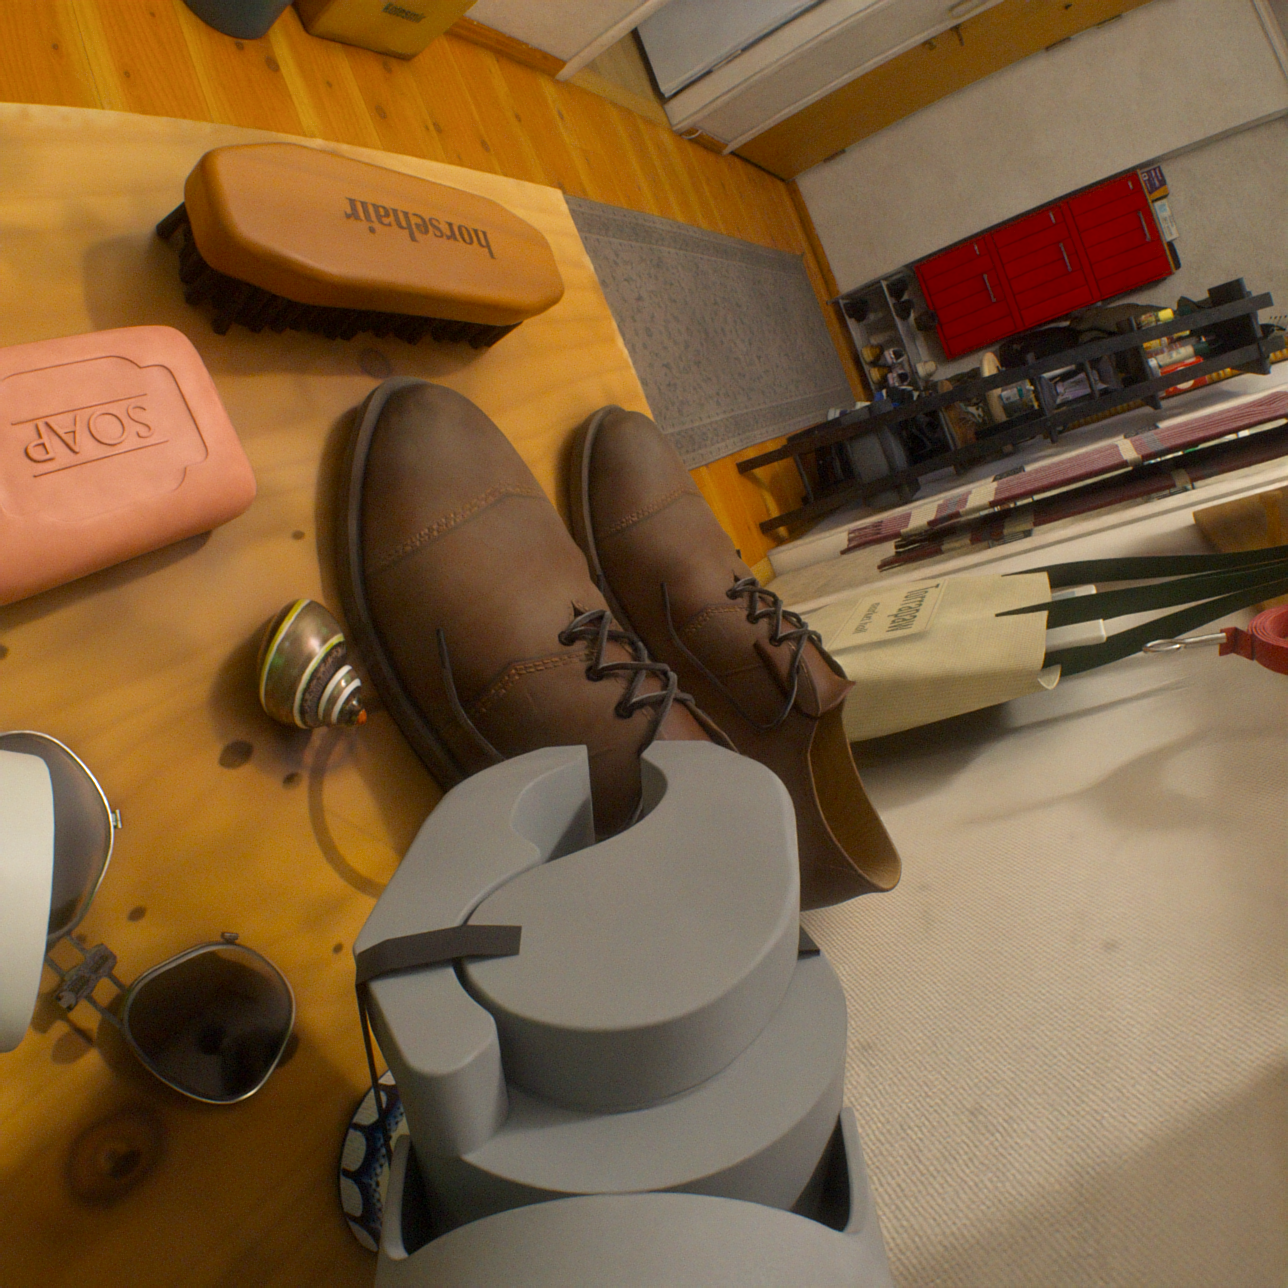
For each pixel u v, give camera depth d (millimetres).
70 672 181
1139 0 2627
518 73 1849
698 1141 80
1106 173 3072
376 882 243
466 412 273
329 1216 198
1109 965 348
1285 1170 211
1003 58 2961
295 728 233
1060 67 2984
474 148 1614
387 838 251
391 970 93
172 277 226
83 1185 150
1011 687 566
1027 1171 265
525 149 1788
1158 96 2836
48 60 829
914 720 608
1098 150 3050
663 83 2545
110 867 179
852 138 3436
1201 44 2658
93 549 173
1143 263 3170
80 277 200
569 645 261
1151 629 583
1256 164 2886
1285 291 3025
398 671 258
